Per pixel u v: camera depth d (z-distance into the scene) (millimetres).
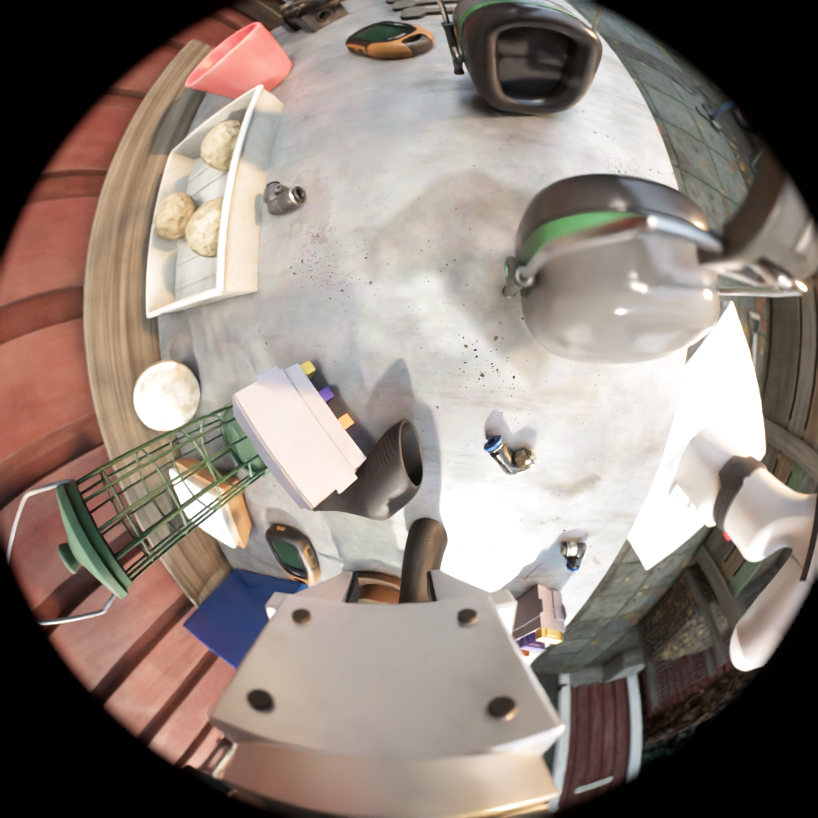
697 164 384
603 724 704
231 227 150
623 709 763
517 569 217
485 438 188
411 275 167
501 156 127
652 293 50
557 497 187
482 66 62
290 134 146
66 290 101
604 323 64
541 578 215
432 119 125
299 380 176
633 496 170
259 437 146
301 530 271
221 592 305
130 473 101
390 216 158
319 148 148
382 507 181
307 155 152
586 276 60
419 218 154
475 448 192
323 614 61
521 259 101
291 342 203
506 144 122
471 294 162
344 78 116
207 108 136
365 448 214
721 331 222
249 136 122
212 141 110
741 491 152
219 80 66
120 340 192
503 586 228
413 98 119
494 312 162
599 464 172
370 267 172
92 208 85
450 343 175
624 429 160
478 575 230
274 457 147
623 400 155
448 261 159
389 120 131
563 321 75
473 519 210
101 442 186
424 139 133
